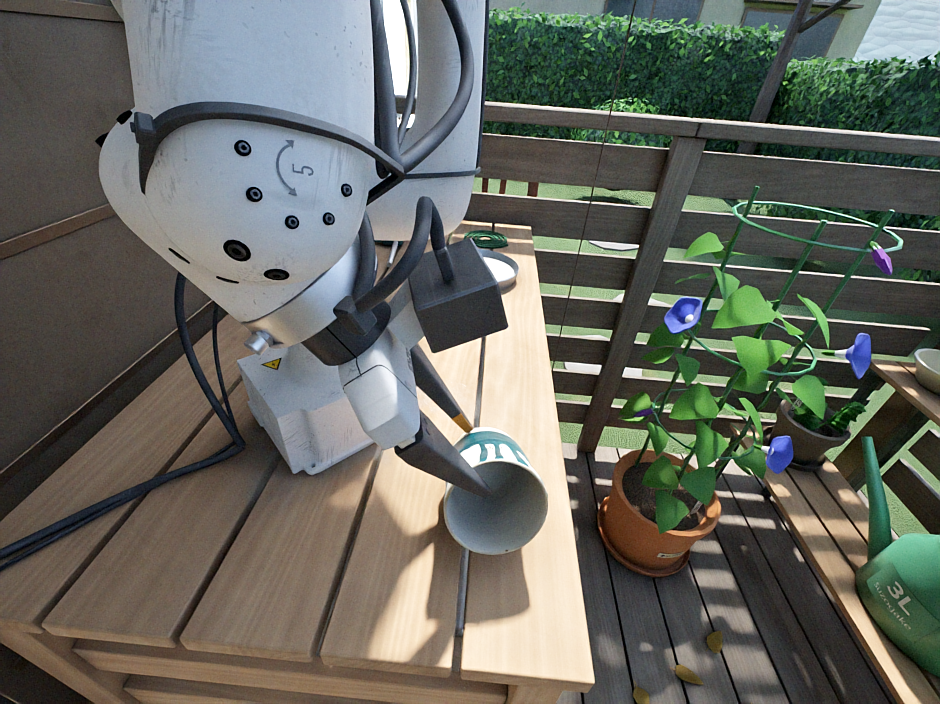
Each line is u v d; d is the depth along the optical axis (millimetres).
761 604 1109
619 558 1163
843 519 1017
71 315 415
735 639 1036
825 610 1107
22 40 352
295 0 125
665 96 5130
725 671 979
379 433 217
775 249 1060
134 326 491
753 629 1058
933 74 3353
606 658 985
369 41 149
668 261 1101
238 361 408
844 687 968
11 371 366
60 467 385
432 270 239
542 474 413
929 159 3225
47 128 377
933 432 1211
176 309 389
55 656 358
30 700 409
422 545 346
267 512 361
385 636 291
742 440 1219
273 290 183
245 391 484
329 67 135
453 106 202
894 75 3794
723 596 1120
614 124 884
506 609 310
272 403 364
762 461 988
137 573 314
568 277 1146
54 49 377
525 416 479
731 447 1014
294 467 389
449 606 309
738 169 959
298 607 302
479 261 233
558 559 344
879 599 816
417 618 301
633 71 5082
